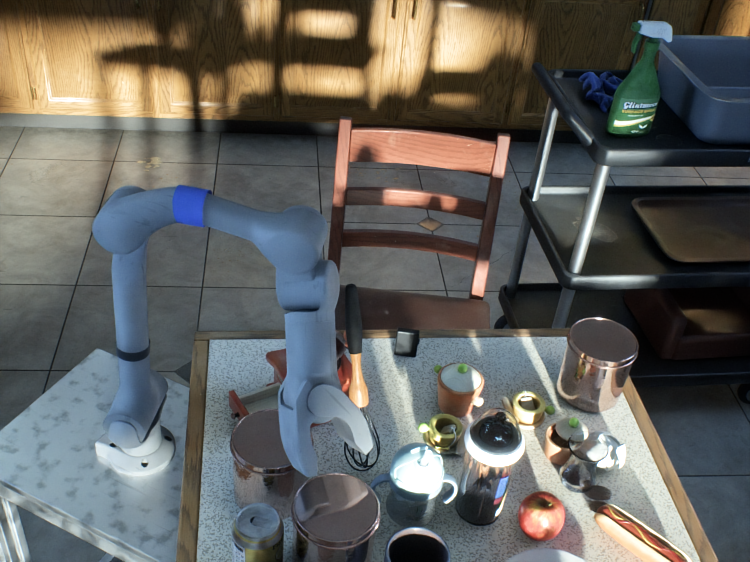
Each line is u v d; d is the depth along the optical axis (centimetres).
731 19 416.5
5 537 145.8
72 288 279.7
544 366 154.4
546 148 234.1
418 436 139.1
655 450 140.0
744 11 414.4
